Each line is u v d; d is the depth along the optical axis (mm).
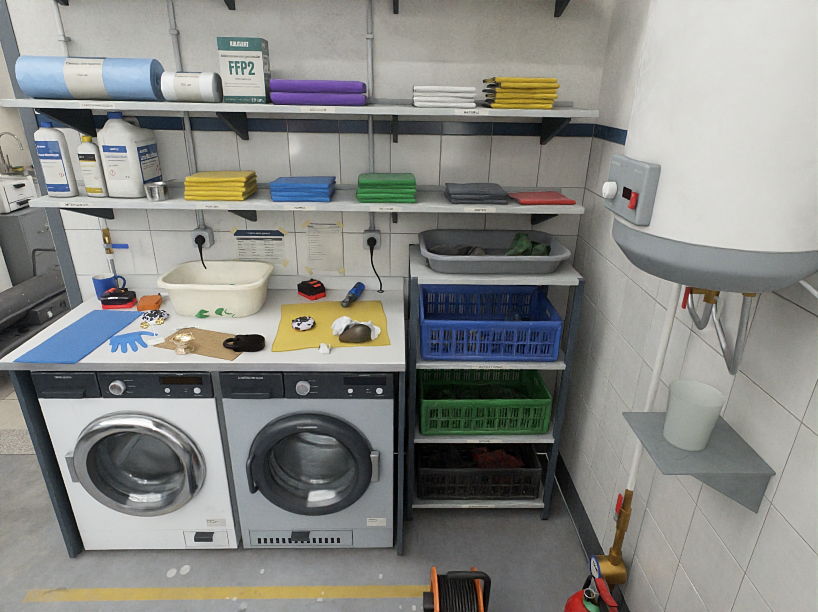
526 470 2158
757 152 731
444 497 2206
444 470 2149
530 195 1947
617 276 1808
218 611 1838
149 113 1980
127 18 1855
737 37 702
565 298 2317
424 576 1980
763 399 1089
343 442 1819
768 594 1073
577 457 2193
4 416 2869
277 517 2004
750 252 784
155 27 1868
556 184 2117
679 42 762
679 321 1412
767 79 699
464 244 2117
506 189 2068
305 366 1669
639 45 1660
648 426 1184
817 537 950
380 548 2095
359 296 2190
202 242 2101
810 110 698
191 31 1875
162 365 1656
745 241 776
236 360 1672
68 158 1808
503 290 2235
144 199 1826
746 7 687
